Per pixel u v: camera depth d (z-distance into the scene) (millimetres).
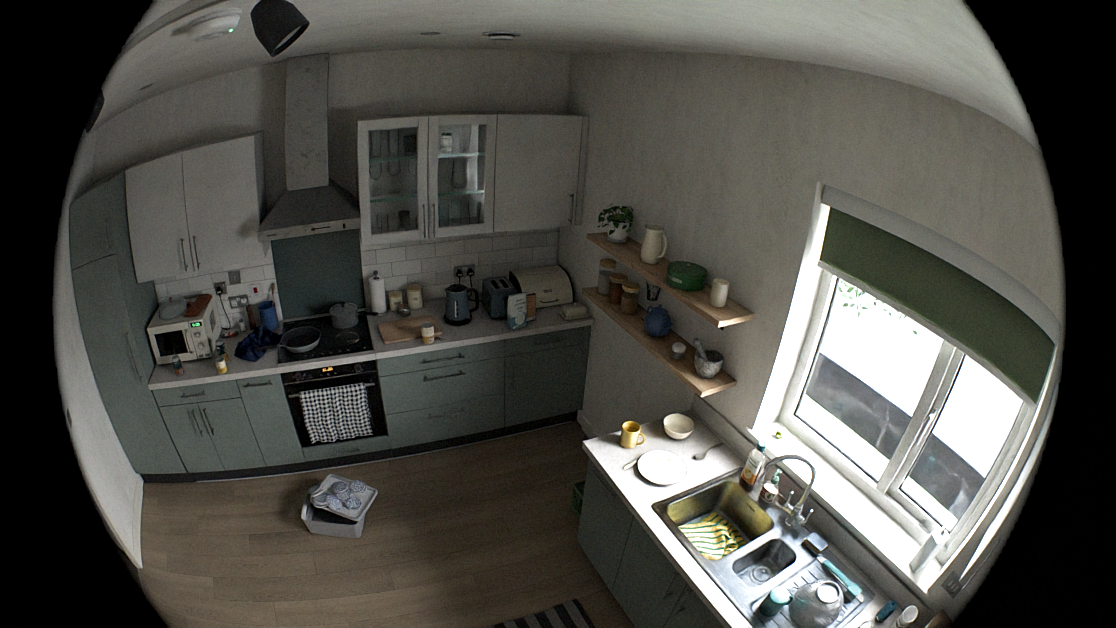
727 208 1979
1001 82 385
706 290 2097
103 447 1662
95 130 1508
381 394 2829
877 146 1246
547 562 2469
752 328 1940
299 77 2144
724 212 2000
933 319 1204
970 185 935
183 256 2097
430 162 2617
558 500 2922
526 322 3054
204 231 2151
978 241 944
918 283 1251
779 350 1814
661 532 1654
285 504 2553
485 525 2686
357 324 2912
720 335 2132
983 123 812
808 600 1225
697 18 1067
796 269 1681
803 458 1532
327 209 2399
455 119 2570
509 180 2867
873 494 1529
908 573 1135
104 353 1784
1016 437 863
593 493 2190
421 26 1525
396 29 1551
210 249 2209
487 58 2784
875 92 1191
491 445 3353
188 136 2108
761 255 1840
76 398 1355
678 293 2047
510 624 2055
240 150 2085
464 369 2987
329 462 2910
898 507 1403
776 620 1240
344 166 2701
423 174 2629
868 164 1298
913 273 1266
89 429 1482
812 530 1606
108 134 1667
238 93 2175
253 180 2193
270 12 395
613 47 2240
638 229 2621
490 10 1220
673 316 2441
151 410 2092
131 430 2032
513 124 2725
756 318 1911
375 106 2627
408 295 3129
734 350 2056
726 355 2108
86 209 1416
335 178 2706
